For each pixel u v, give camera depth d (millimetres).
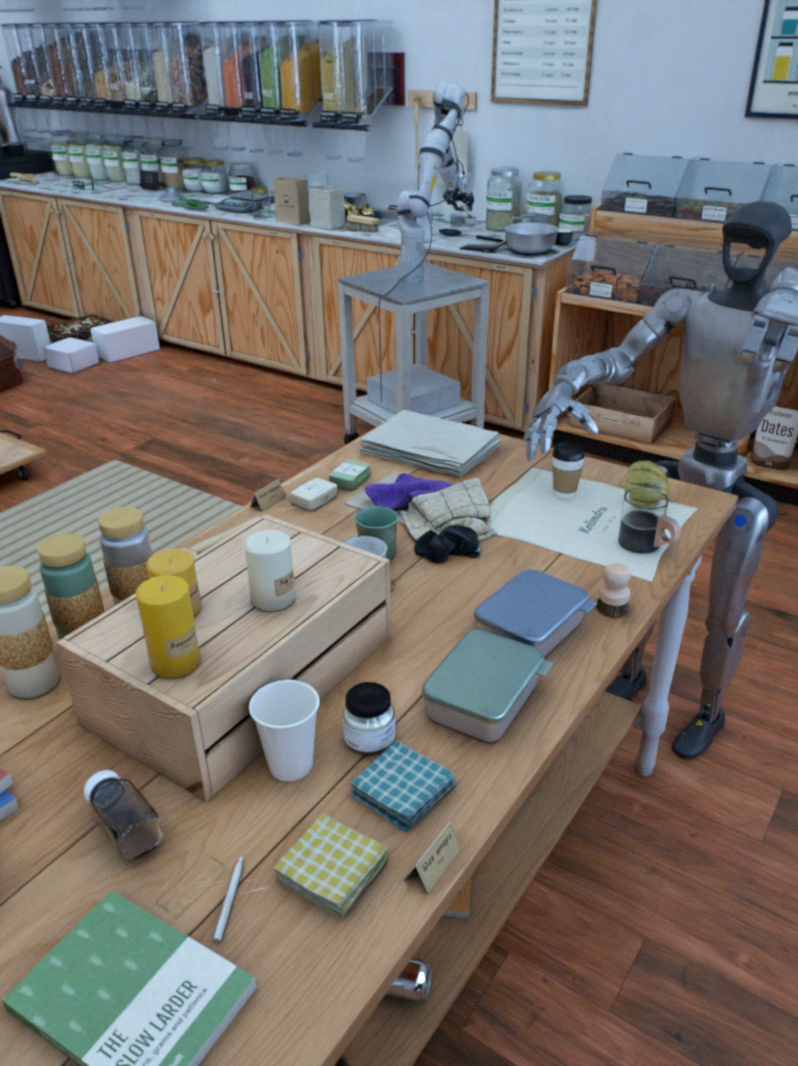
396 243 3800
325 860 1022
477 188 4069
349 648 1322
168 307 4860
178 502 3425
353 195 4409
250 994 906
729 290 1814
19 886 1027
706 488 1842
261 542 1210
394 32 3970
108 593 1542
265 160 4706
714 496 1811
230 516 1770
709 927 1825
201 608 1245
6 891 1021
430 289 3320
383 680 1331
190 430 4031
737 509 1939
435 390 3560
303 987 915
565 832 2040
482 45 3767
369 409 3650
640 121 3534
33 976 911
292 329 4404
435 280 3428
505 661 1275
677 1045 1619
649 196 3559
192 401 4331
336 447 3851
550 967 1754
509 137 3875
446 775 1132
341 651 1305
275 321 4447
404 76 4030
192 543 1682
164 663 1099
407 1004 1489
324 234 4015
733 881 1919
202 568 1334
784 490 3342
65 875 1038
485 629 1381
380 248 3876
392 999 1497
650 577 1556
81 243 5065
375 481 1892
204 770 1107
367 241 3895
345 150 4390
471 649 1300
